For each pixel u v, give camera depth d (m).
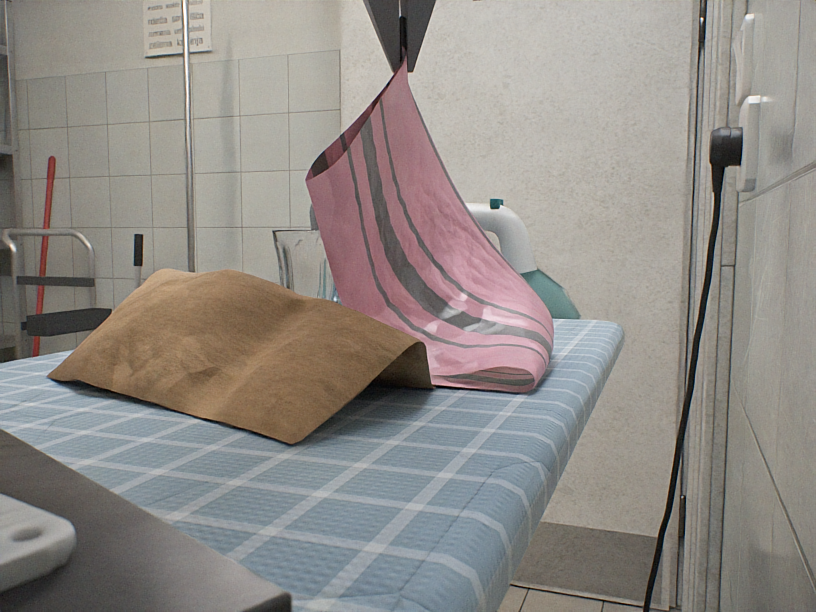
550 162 1.878
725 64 0.836
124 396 0.379
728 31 0.832
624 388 1.867
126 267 2.871
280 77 2.564
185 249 2.768
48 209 2.916
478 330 0.446
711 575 0.893
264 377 0.323
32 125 2.968
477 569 0.189
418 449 0.285
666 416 1.837
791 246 0.448
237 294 0.372
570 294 1.892
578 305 1.887
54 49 2.904
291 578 0.177
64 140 2.919
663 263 1.807
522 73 1.882
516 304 0.472
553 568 1.973
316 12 2.503
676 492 1.871
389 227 0.435
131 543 0.133
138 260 2.373
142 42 2.758
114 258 2.887
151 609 0.110
